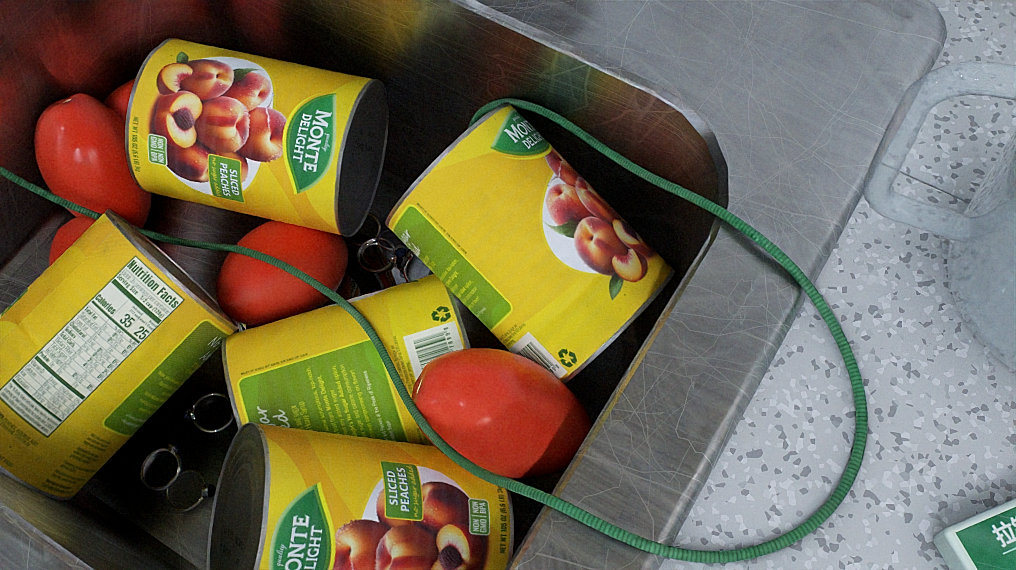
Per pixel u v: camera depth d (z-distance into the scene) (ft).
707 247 1.174
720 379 1.088
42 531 1.055
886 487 1.043
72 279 1.352
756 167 1.218
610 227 1.366
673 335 1.119
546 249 1.324
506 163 1.336
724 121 1.250
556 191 1.348
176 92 1.489
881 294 1.144
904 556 1.010
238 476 1.293
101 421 1.364
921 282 1.149
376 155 1.660
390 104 1.646
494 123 1.353
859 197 1.200
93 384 1.339
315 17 1.576
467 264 1.353
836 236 1.174
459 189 1.326
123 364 1.351
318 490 1.206
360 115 1.518
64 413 1.332
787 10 1.328
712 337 1.117
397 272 1.728
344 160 1.485
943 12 1.330
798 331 1.126
